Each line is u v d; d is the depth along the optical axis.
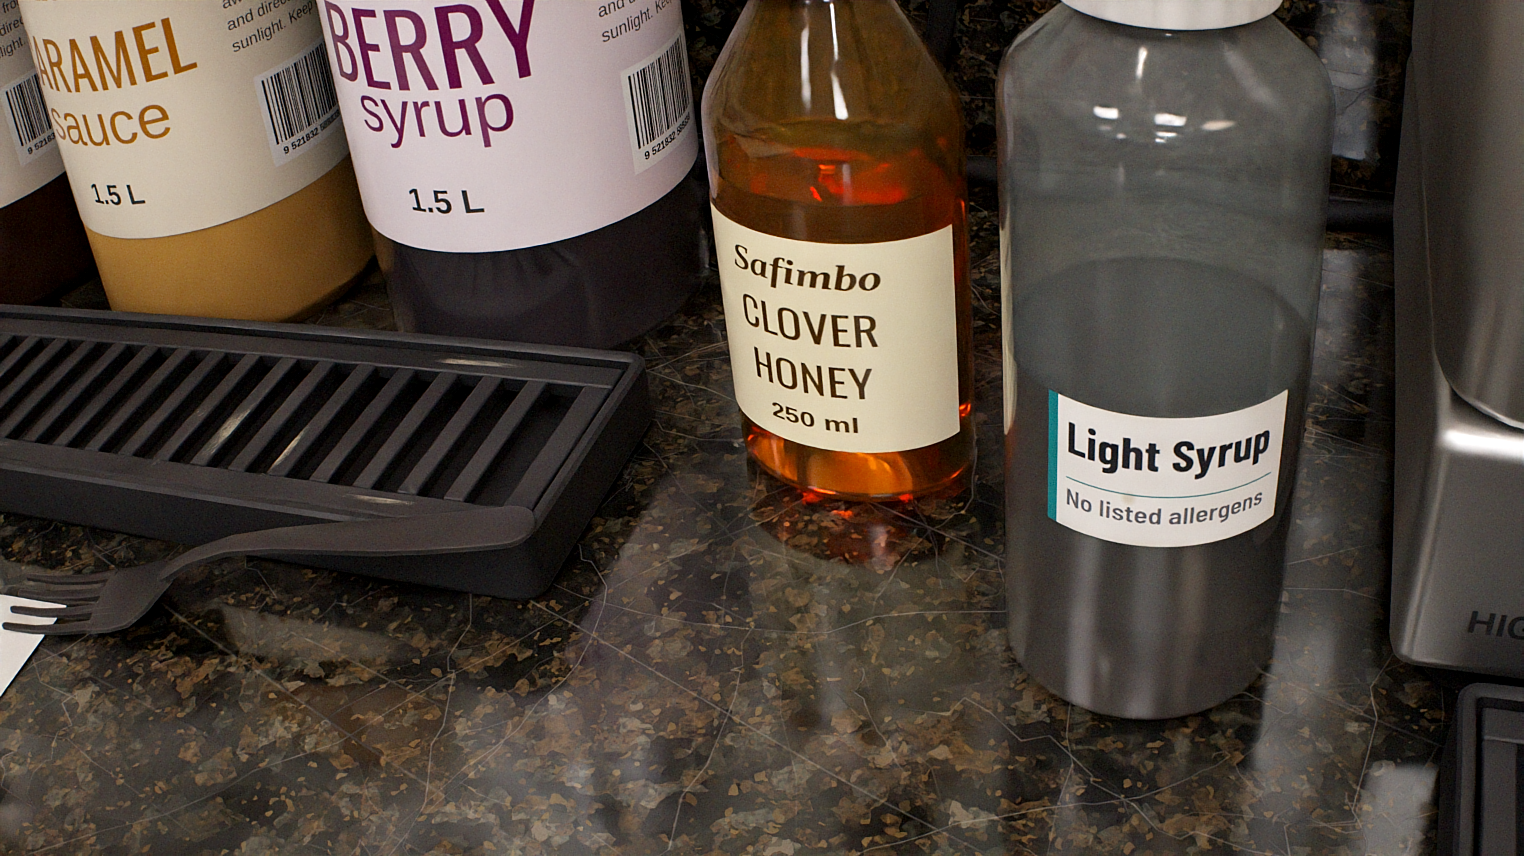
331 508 0.386
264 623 0.386
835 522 0.397
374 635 0.379
